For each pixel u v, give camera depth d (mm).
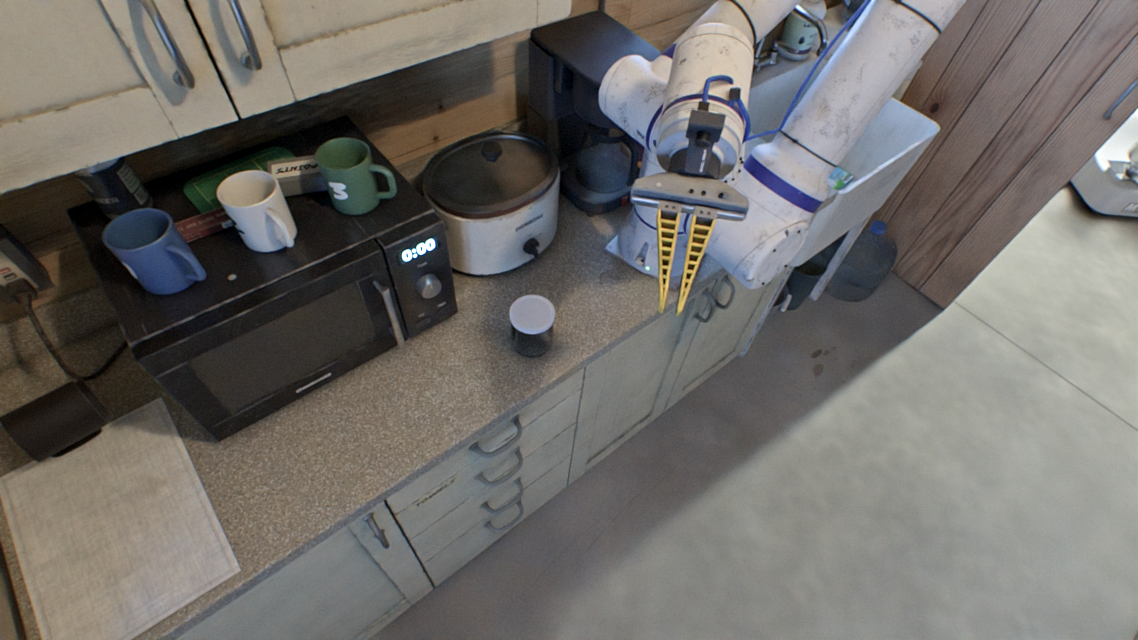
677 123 647
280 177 942
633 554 1808
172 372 809
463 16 834
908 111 1862
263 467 961
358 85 1119
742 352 2263
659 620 1703
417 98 1225
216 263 867
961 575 1857
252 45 639
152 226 814
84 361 1048
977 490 2040
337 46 746
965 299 2593
